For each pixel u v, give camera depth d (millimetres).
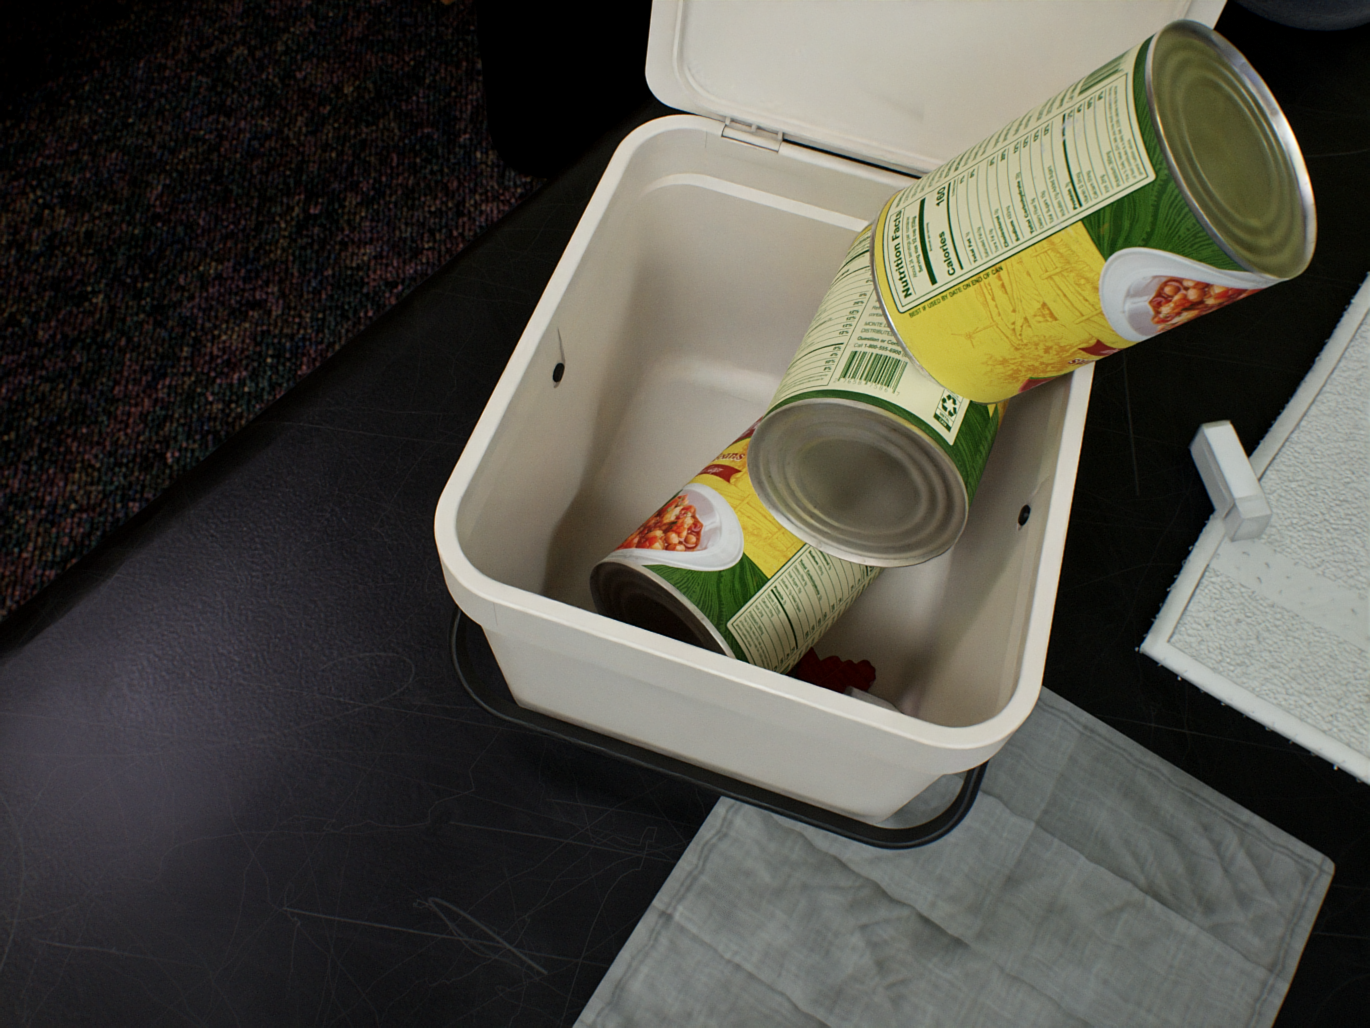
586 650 395
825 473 442
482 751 515
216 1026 467
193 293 1514
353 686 525
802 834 504
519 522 470
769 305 544
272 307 1510
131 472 1409
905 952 486
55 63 1662
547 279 619
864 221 490
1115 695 536
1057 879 500
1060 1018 478
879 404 410
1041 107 385
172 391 1455
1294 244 374
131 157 1599
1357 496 576
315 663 529
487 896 491
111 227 1552
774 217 499
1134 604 554
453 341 602
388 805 504
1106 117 355
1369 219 653
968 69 442
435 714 521
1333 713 531
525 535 482
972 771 459
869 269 458
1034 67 435
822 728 387
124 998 470
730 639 454
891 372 418
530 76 1458
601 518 558
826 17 444
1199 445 577
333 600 541
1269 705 531
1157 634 543
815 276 520
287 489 565
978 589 479
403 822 502
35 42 1676
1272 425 596
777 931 488
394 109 1650
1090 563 562
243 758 510
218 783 506
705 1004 476
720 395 590
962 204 392
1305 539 566
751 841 502
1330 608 551
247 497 563
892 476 430
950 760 380
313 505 562
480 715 522
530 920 487
